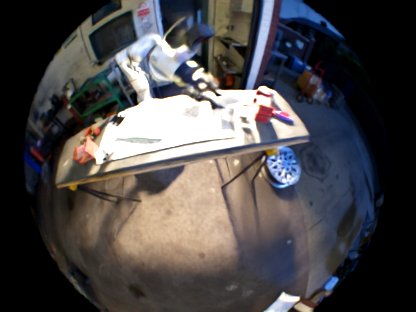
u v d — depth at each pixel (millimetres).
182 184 1093
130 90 1035
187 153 393
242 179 1113
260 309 408
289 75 2556
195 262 771
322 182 1056
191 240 866
